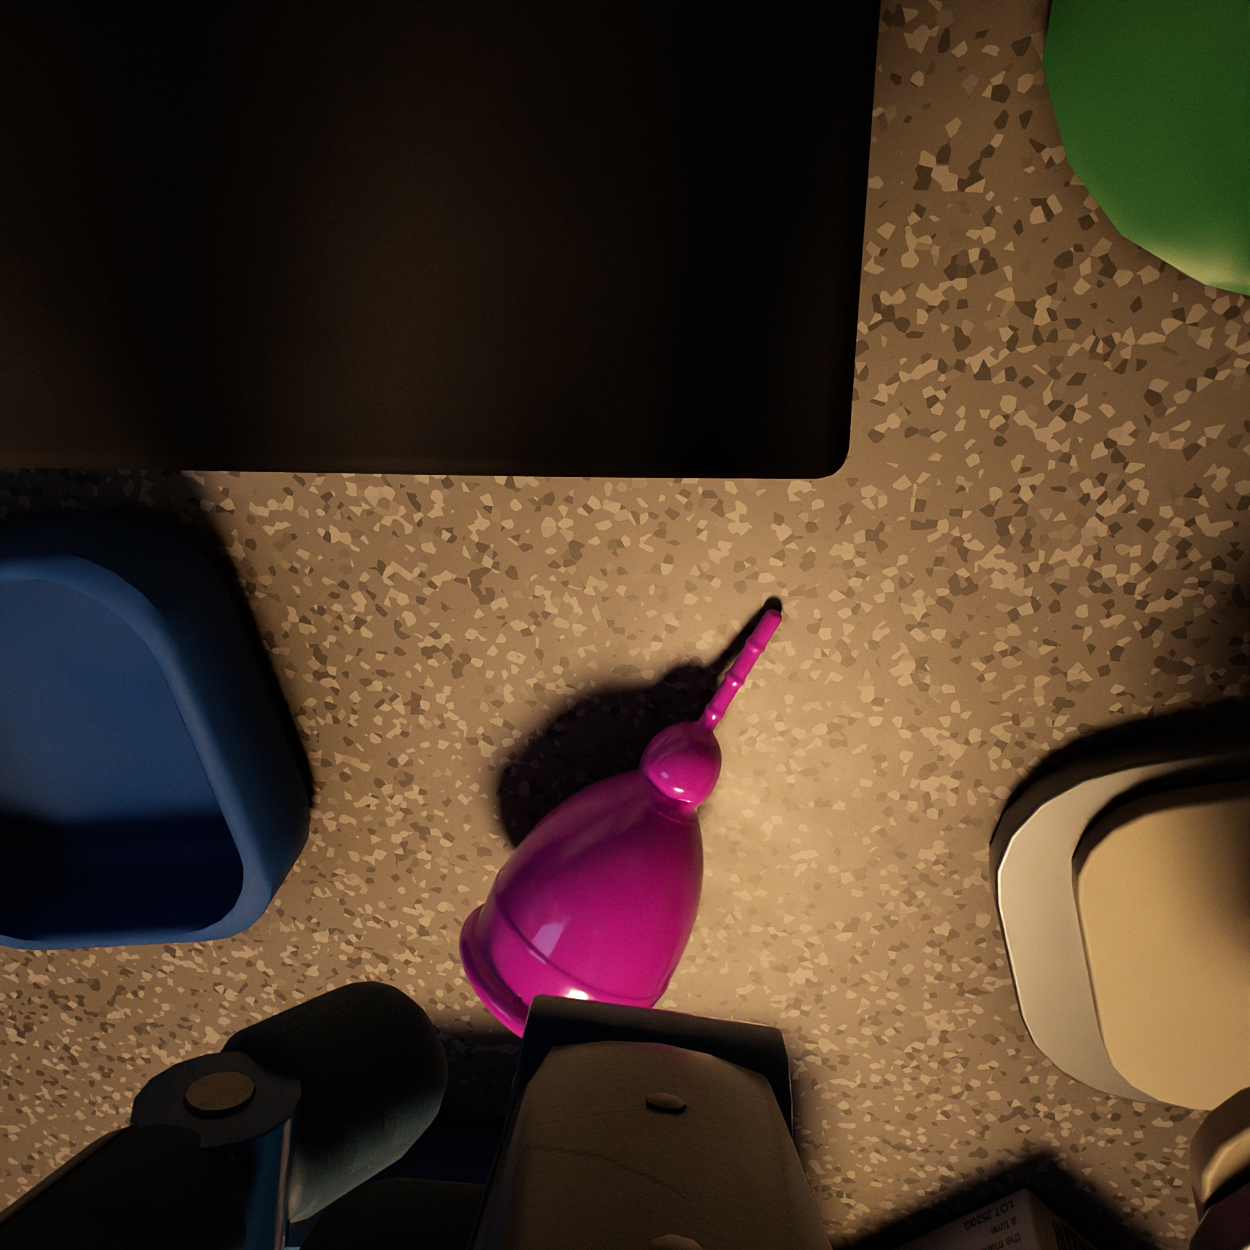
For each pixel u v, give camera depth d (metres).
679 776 0.204
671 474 0.107
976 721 0.211
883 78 0.163
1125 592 0.194
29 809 0.251
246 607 0.223
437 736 0.232
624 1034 0.070
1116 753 0.206
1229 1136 0.153
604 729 0.225
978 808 0.220
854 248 0.095
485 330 0.102
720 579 0.205
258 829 0.218
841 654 0.208
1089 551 0.192
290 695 0.232
